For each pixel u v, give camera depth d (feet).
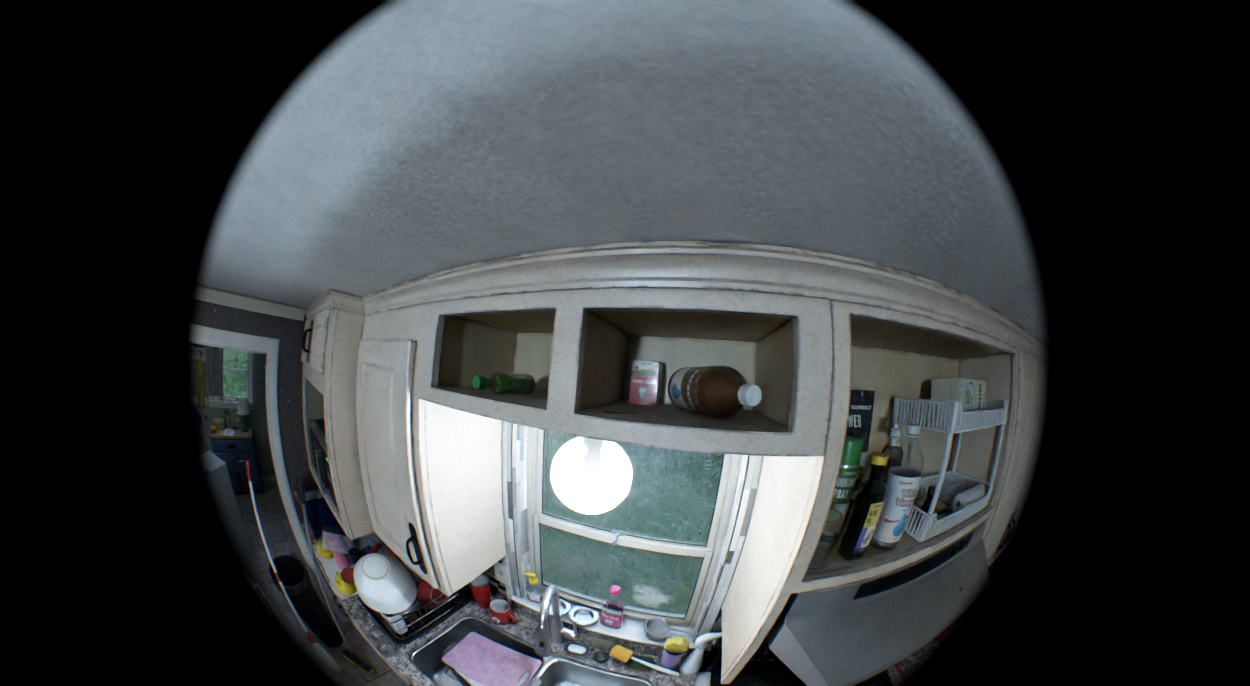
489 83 0.303
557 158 0.600
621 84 0.347
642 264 1.151
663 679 1.416
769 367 1.547
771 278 1.006
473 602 2.319
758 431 1.022
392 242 0.981
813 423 0.948
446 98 0.307
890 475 0.953
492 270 1.356
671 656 1.563
